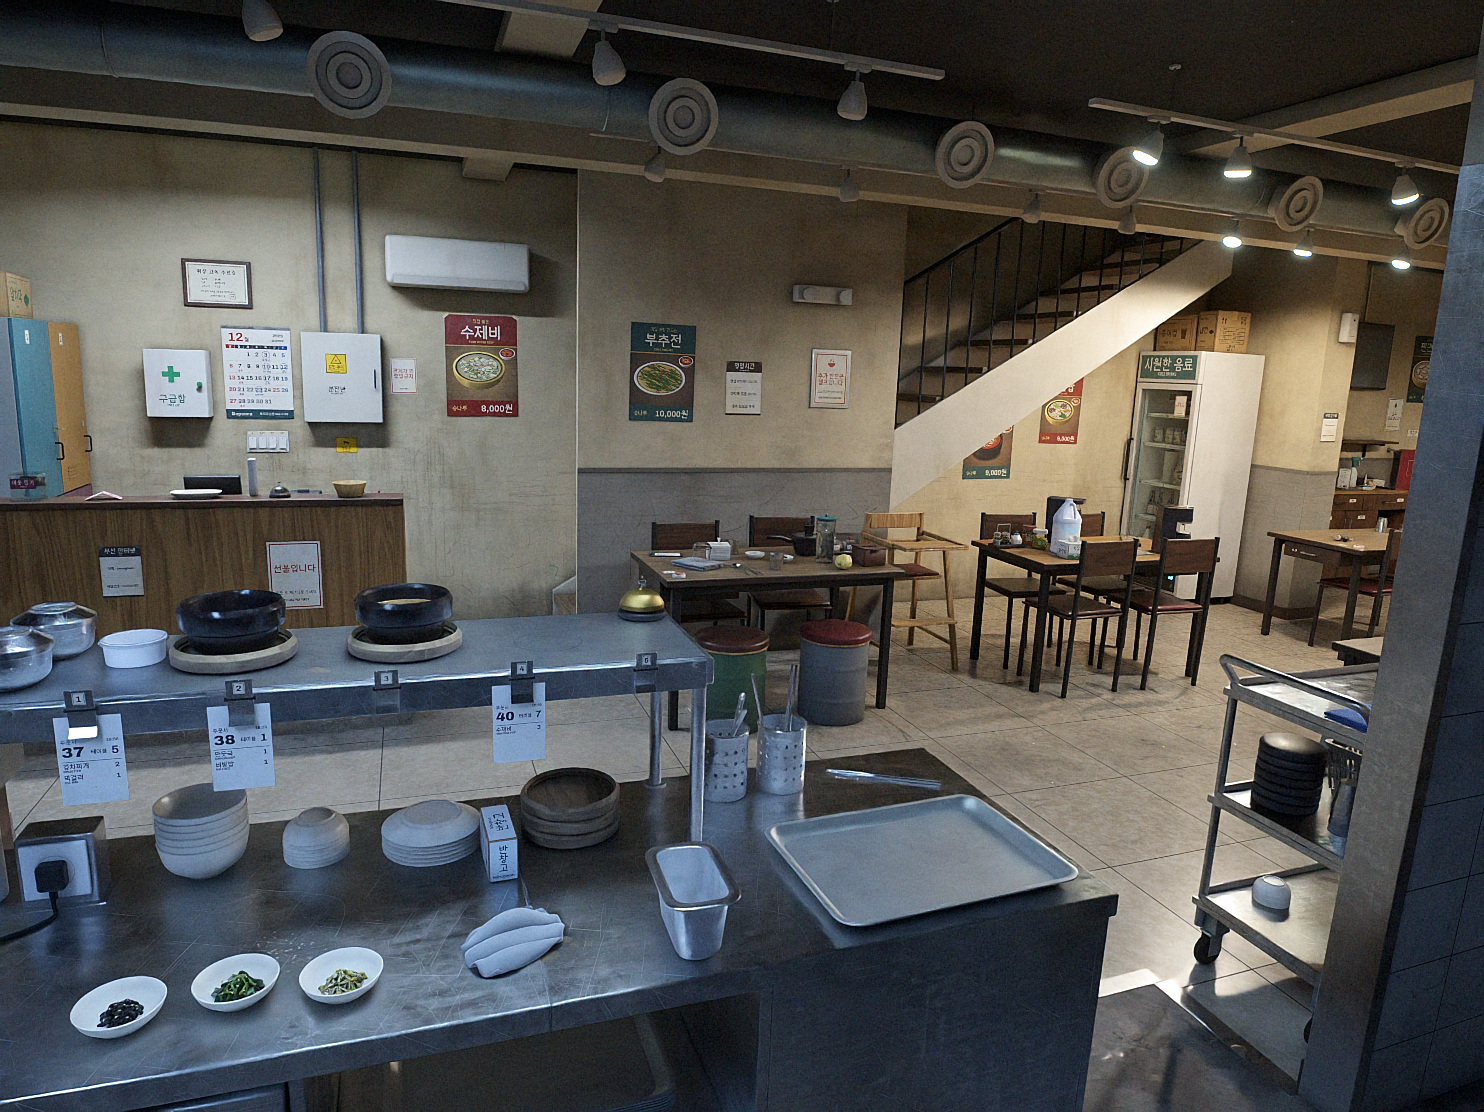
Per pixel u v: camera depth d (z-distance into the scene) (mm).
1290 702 2435
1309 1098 2145
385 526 4040
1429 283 8174
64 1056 1033
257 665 1306
